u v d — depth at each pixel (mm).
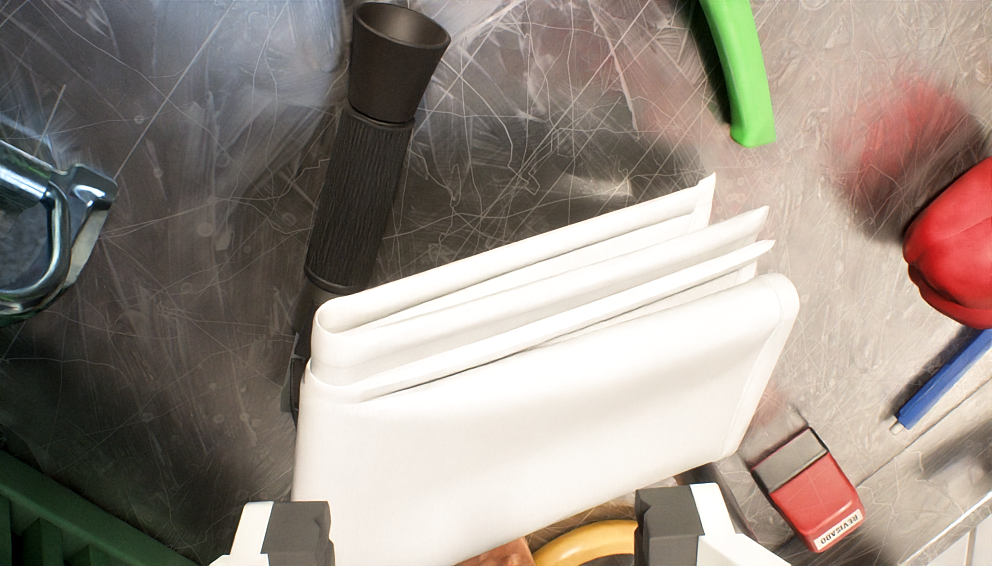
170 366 463
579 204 494
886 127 536
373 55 387
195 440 490
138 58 387
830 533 609
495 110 452
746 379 507
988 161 547
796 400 629
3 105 379
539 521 466
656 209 448
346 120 407
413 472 404
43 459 466
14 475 449
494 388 398
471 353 395
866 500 693
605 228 433
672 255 454
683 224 470
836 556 684
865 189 555
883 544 672
